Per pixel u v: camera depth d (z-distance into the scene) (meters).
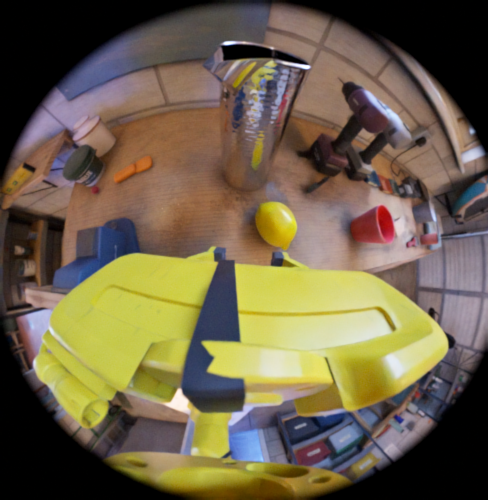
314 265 0.282
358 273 0.073
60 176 0.261
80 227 0.198
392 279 1.485
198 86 0.200
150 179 0.239
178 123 0.259
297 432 0.719
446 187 0.410
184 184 0.252
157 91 0.178
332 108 0.263
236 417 0.320
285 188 0.286
